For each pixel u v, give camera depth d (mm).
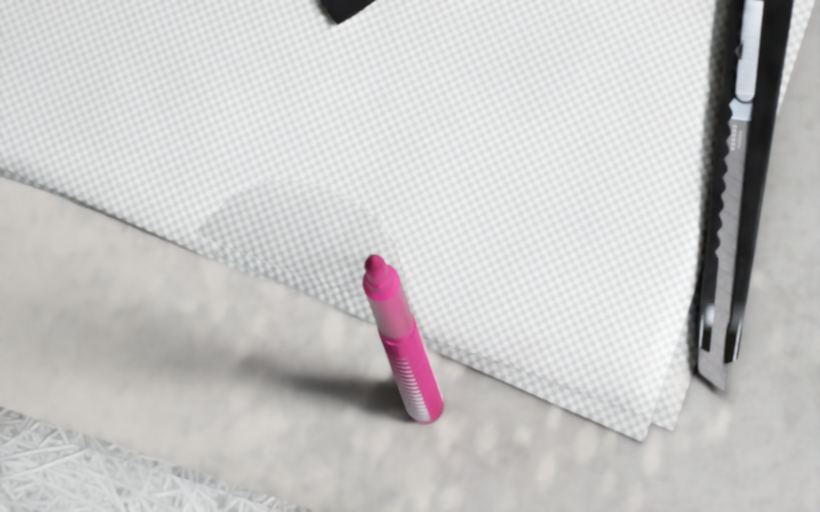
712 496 519
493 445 528
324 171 549
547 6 556
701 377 527
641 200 539
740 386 526
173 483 524
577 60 551
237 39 561
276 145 552
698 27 550
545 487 523
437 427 530
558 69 551
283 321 542
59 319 547
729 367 523
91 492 526
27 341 546
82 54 564
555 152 544
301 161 550
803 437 521
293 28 561
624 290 532
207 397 537
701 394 526
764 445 521
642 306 531
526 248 538
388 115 551
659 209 537
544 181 542
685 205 537
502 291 535
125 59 563
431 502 525
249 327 542
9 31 568
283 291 544
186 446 534
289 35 560
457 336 533
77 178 554
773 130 535
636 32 551
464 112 549
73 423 538
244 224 547
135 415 537
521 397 530
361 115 552
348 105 553
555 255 536
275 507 524
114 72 562
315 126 552
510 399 530
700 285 533
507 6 557
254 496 525
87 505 525
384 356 537
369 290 409
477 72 552
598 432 526
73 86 562
